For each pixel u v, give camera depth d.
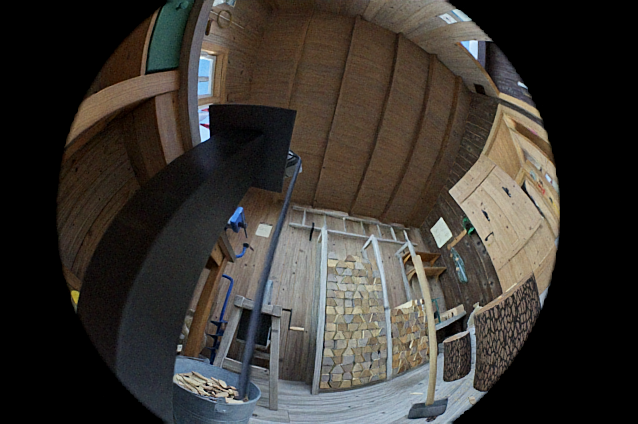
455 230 1.487
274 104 1.473
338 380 0.528
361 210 2.273
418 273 0.513
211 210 0.160
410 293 1.323
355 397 0.355
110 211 0.234
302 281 1.409
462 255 1.249
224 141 0.215
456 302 1.064
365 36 0.784
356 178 1.980
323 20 0.684
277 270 1.445
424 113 1.222
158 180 0.114
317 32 0.831
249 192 2.212
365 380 0.512
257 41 0.838
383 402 0.223
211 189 0.150
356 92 1.319
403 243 1.898
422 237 2.225
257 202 2.122
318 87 1.329
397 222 2.361
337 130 1.632
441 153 1.495
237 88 1.078
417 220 2.305
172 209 0.097
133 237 0.062
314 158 1.866
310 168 1.949
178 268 0.102
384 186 2.005
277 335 0.566
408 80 1.066
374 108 1.407
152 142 0.280
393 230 2.080
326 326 0.838
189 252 0.122
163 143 0.222
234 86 1.012
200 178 0.134
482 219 0.842
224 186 0.182
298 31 0.826
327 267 1.208
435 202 2.041
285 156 0.321
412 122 1.408
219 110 0.240
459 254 1.312
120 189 0.292
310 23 0.731
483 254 0.869
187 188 0.119
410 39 0.590
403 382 0.375
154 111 0.151
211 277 0.633
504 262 0.408
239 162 0.209
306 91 1.368
